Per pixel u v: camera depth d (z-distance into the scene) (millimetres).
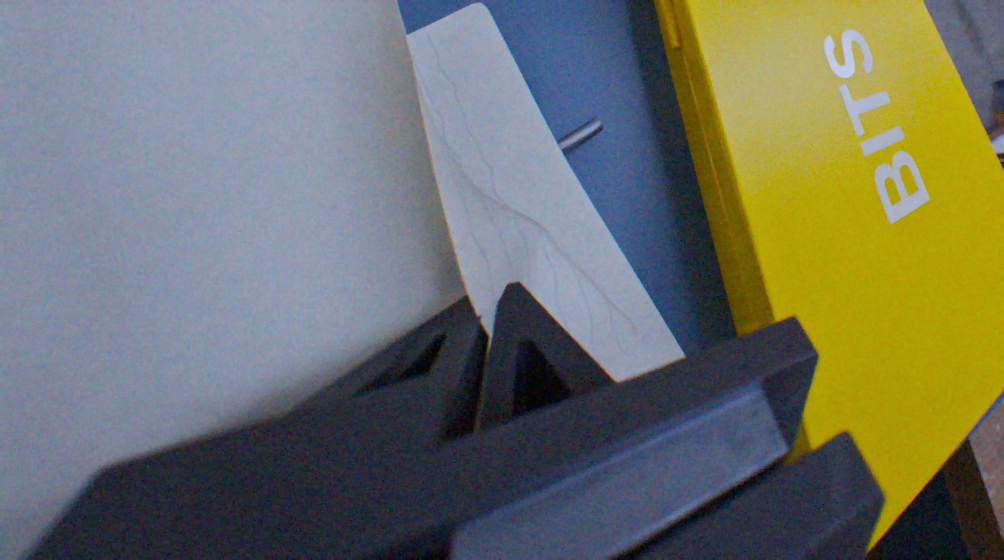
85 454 58
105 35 72
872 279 123
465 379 57
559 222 130
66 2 69
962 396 116
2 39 62
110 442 61
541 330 76
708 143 139
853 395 105
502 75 142
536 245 101
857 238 127
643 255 141
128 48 74
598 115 157
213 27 85
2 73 62
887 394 108
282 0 93
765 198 121
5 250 58
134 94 74
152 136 75
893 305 121
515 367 68
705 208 153
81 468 58
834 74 154
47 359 59
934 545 631
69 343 61
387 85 100
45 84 65
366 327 91
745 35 146
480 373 74
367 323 92
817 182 131
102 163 68
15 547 52
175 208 75
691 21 140
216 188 80
